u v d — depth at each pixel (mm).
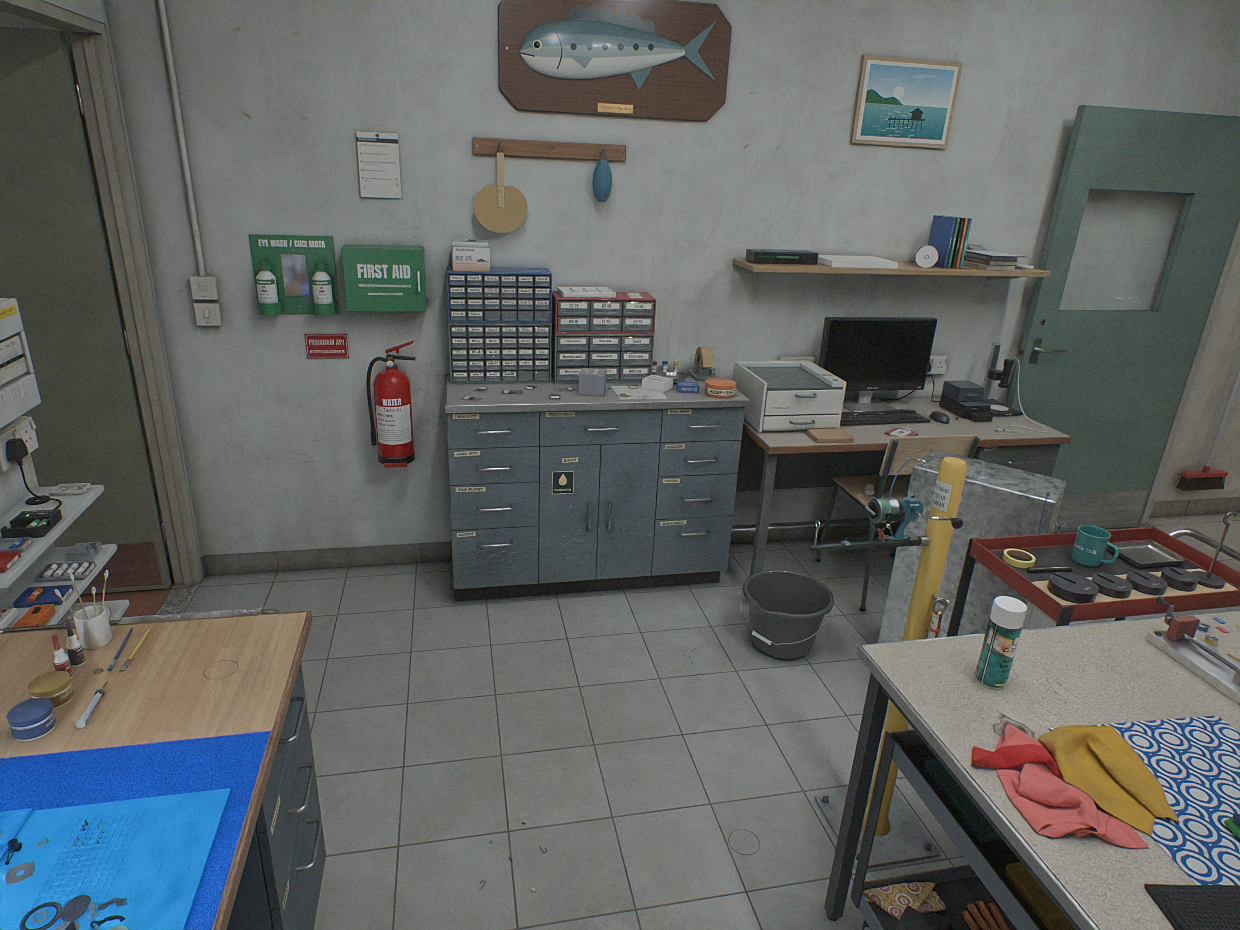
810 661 2985
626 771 2406
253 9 2656
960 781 1372
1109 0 3266
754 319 3463
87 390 2893
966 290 3632
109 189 2711
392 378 3068
